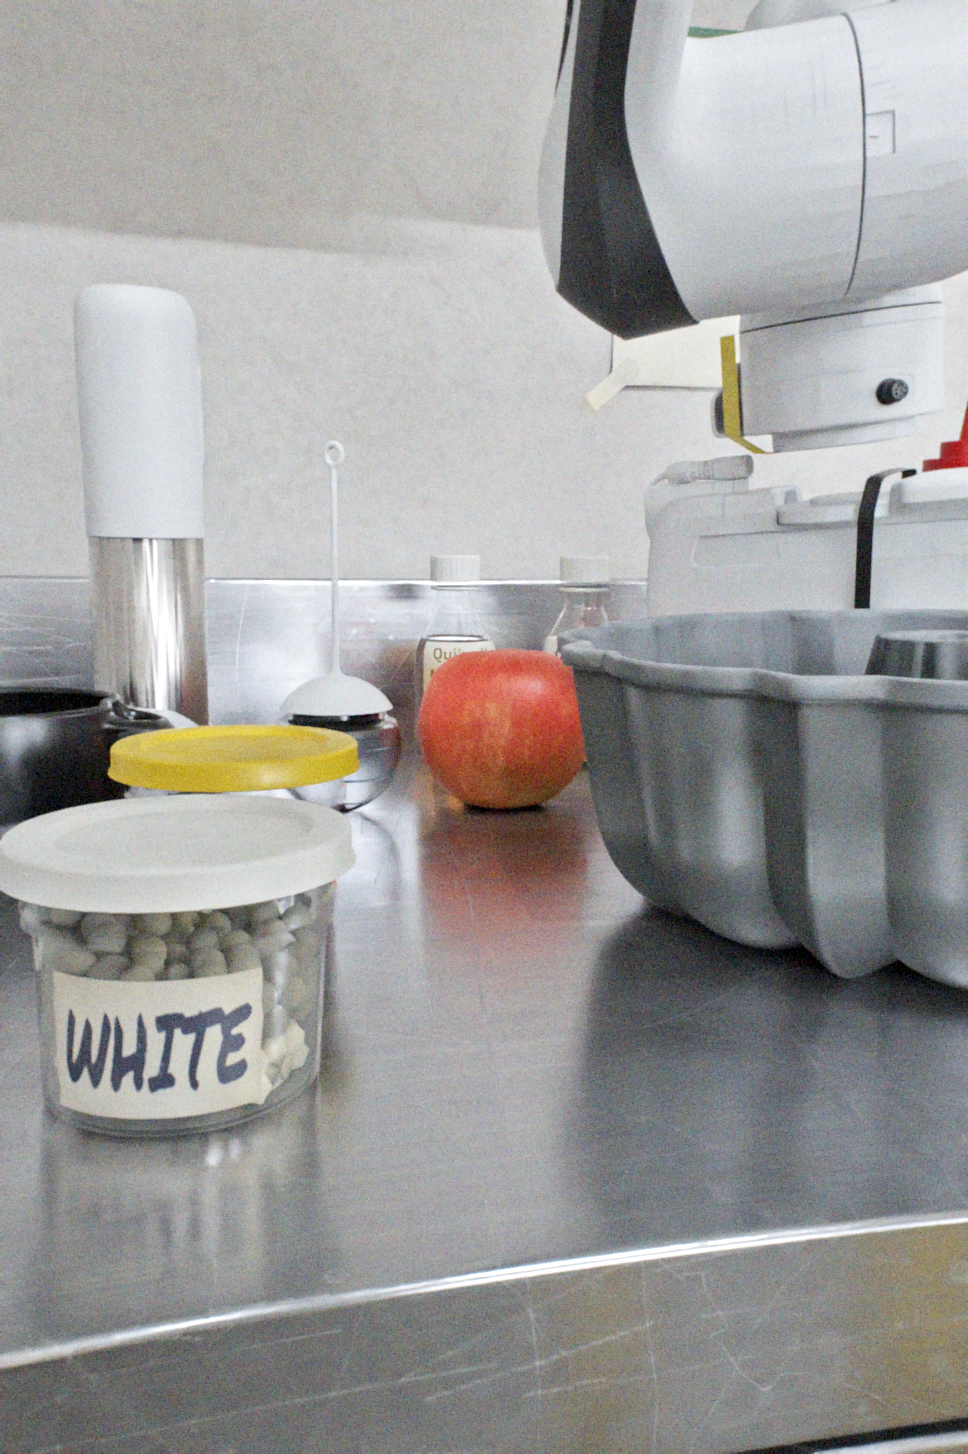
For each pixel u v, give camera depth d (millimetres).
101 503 619
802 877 357
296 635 787
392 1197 259
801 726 344
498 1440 239
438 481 837
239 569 812
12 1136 286
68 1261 239
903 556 602
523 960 397
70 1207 257
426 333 822
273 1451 228
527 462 850
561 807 615
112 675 630
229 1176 268
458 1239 245
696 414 876
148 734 436
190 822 318
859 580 605
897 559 601
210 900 269
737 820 372
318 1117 293
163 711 627
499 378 838
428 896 465
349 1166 271
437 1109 297
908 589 602
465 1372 236
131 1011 276
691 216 477
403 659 806
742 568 642
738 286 499
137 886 266
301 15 780
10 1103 302
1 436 768
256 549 813
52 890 271
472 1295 234
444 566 717
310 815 316
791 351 579
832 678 336
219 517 804
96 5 752
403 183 806
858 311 570
